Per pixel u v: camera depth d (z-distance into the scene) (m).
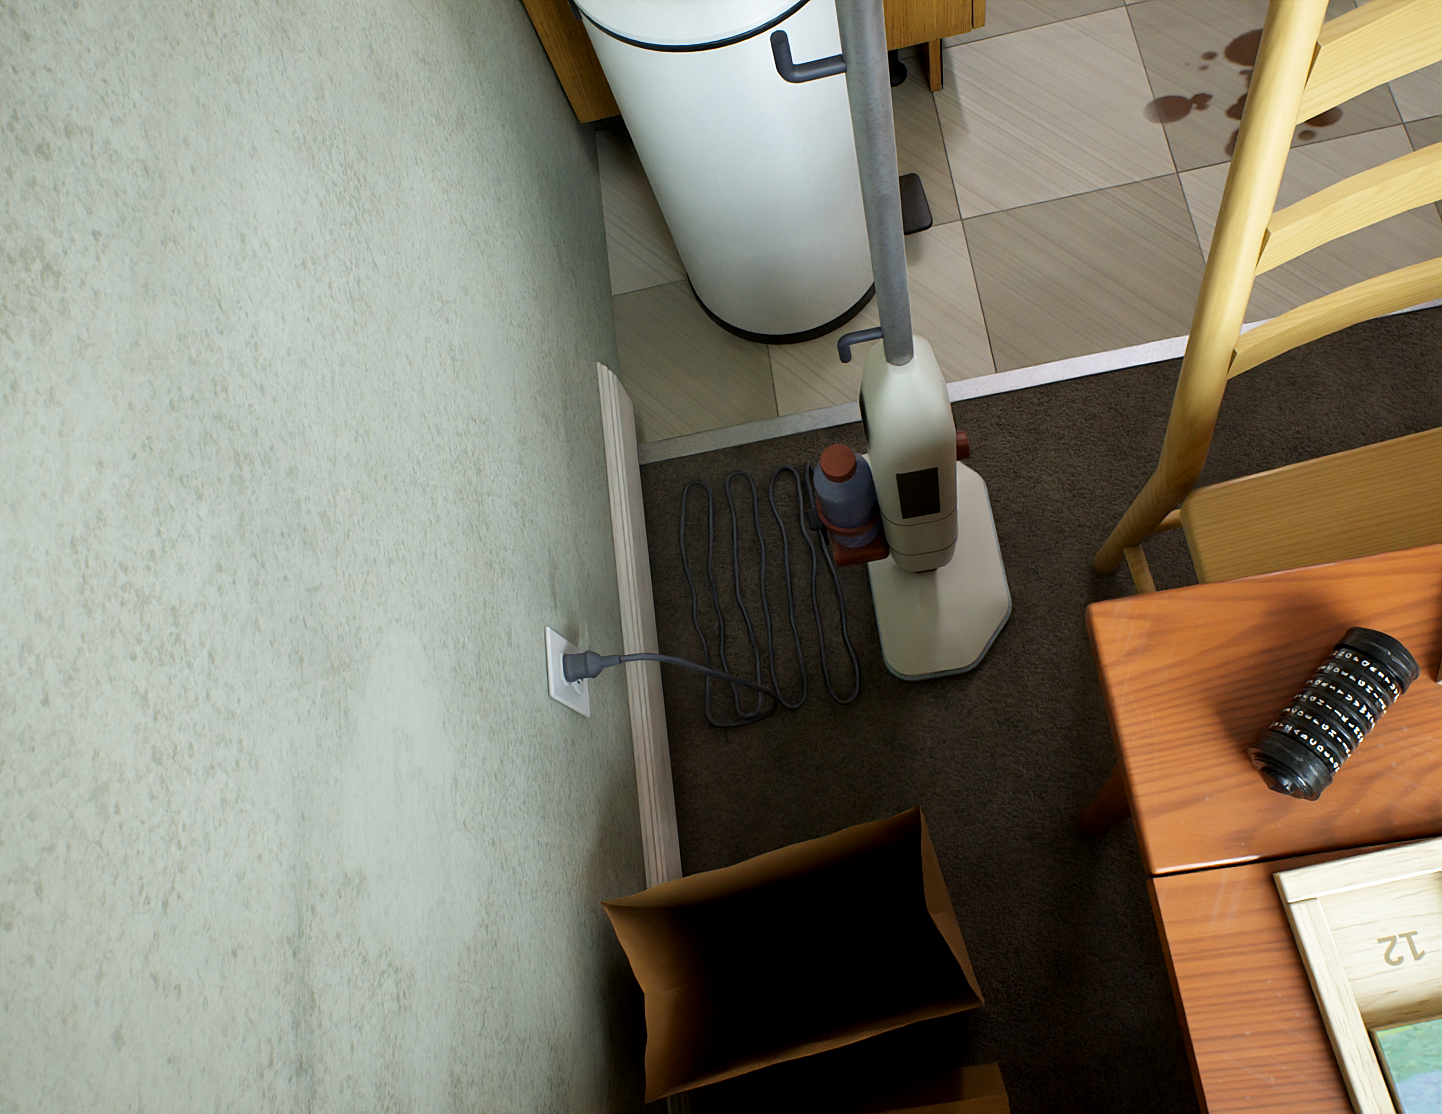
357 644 0.710
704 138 1.194
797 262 1.419
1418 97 1.549
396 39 0.975
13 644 0.437
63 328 0.497
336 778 0.656
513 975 0.859
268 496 0.638
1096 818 1.191
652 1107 1.148
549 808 1.005
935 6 1.535
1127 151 1.603
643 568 1.493
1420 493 0.947
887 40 1.581
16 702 0.434
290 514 0.658
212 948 0.521
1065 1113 1.244
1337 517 0.953
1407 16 0.607
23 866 0.423
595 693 1.214
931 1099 1.059
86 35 0.551
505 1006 0.834
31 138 0.499
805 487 1.530
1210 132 1.589
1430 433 0.962
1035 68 1.673
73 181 0.522
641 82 1.142
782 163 1.242
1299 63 0.606
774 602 1.487
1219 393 0.876
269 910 0.569
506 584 1.000
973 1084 1.117
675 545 1.537
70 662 0.465
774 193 1.284
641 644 1.410
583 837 1.085
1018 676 1.401
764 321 1.549
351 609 0.711
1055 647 1.404
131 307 0.547
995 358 1.540
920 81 1.703
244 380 0.636
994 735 1.384
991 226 1.604
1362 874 0.585
